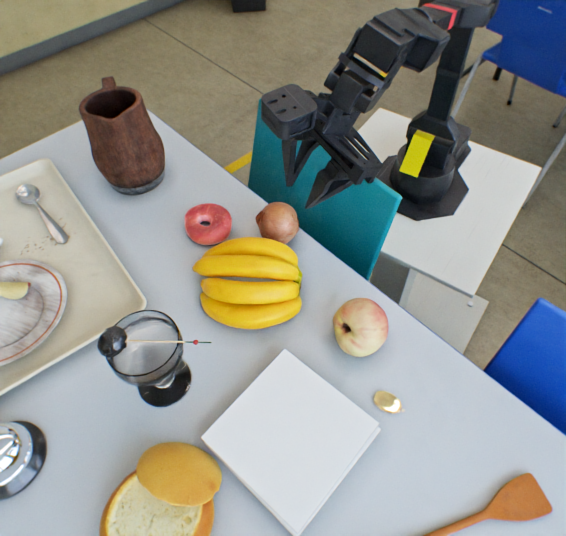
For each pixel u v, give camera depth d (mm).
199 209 861
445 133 925
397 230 996
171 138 1020
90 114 782
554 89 1596
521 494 583
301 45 2659
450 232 990
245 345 719
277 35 2729
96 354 713
